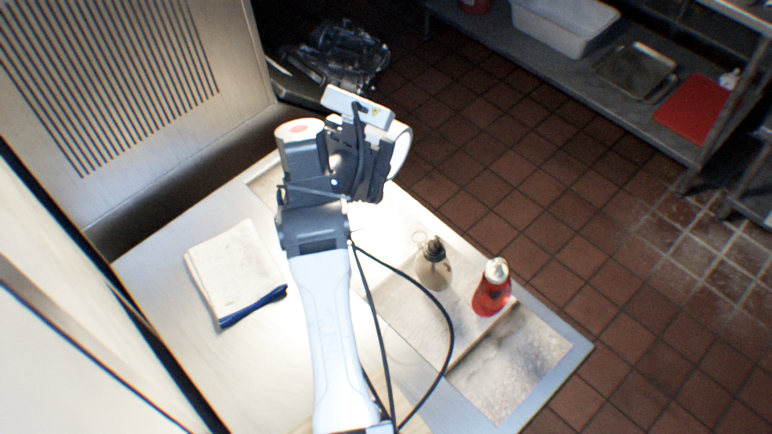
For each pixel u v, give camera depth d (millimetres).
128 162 1158
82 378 439
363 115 683
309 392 1019
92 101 1016
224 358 1065
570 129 2545
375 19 3099
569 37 2415
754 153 2413
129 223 1259
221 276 1156
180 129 1207
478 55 2876
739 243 2148
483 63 2838
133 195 1223
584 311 2021
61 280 680
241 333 1094
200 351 1075
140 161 1179
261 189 1299
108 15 940
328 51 2560
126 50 1004
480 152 2490
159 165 1224
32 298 445
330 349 554
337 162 708
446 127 2589
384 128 679
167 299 1145
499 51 2585
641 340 1942
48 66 915
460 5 2724
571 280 2098
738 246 2140
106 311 881
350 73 2485
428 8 2782
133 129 1119
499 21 2685
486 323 1078
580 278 2101
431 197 2359
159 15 1010
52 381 358
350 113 687
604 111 2317
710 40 2506
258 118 1358
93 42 949
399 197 1269
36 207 954
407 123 2616
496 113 2626
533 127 2563
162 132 1177
